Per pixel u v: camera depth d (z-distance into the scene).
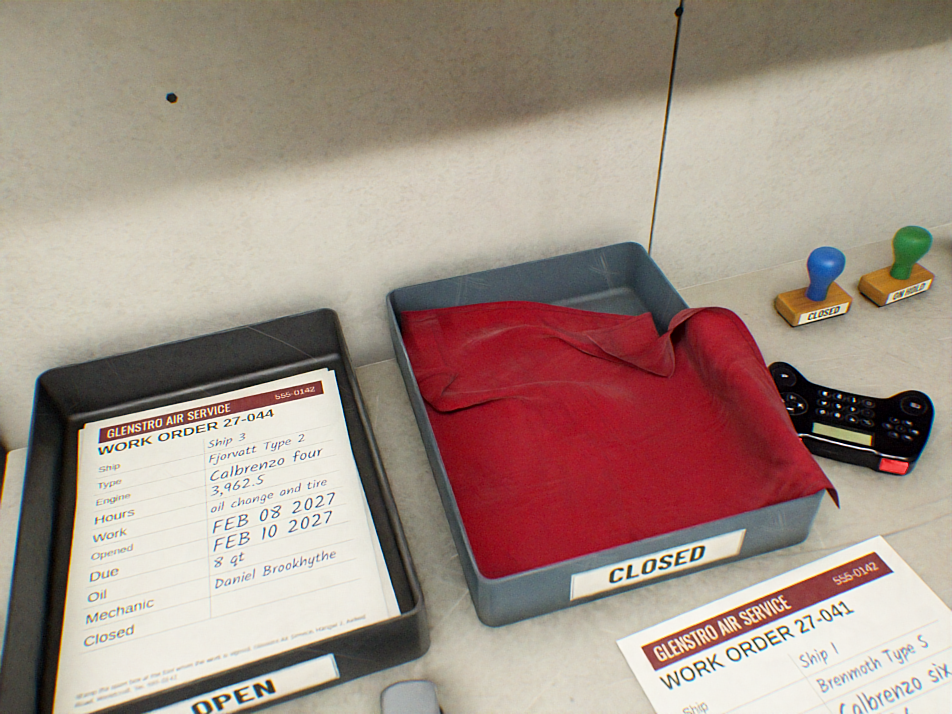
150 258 0.672
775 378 0.693
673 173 0.782
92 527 0.630
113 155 0.610
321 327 0.742
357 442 0.687
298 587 0.582
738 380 0.643
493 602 0.533
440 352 0.762
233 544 0.612
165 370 0.720
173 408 0.720
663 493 0.632
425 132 0.674
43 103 0.573
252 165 0.647
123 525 0.630
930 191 0.908
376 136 0.663
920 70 0.794
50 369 0.686
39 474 0.624
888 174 0.871
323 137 0.650
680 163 0.777
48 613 0.576
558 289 0.798
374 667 0.530
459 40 0.634
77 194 0.621
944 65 0.799
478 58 0.648
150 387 0.727
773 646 0.541
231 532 0.620
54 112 0.579
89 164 0.609
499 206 0.744
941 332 0.760
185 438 0.693
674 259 0.855
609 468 0.653
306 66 0.611
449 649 0.550
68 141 0.594
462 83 0.657
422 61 0.635
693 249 0.854
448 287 0.759
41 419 0.658
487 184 0.725
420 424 0.670
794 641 0.543
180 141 0.618
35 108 0.574
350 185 0.685
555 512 0.624
